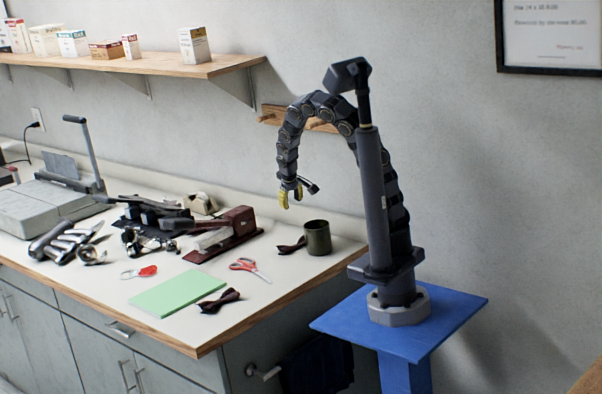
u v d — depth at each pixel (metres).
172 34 2.575
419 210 2.079
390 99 2.003
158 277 2.211
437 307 1.908
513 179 1.825
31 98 3.542
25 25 3.308
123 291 2.151
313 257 2.207
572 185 1.719
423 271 2.156
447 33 1.801
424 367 1.961
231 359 1.905
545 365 1.971
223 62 2.253
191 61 2.283
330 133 2.212
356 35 2.002
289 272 2.132
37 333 2.770
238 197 2.627
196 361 1.958
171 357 2.053
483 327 2.074
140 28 2.696
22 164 3.633
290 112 1.811
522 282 1.922
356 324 1.879
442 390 2.289
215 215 2.592
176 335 1.873
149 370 2.189
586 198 1.706
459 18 1.763
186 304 2.015
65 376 2.731
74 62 2.663
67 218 2.541
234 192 2.633
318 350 2.046
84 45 2.784
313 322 1.915
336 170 2.254
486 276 1.999
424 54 1.871
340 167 2.236
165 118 2.801
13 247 2.592
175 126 2.774
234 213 2.368
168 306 2.006
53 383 2.858
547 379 1.984
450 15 1.777
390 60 1.953
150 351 2.134
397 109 1.999
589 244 1.745
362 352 2.324
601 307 1.786
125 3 2.703
